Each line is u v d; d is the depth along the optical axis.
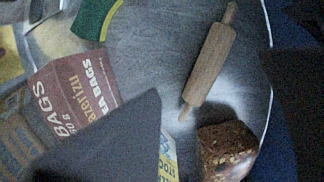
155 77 0.199
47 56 0.164
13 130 0.168
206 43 0.149
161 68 0.192
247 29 0.157
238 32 0.161
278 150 0.200
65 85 0.083
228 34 0.128
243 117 0.246
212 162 0.165
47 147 0.351
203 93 0.168
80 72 0.107
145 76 0.198
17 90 0.112
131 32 0.163
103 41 0.167
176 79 0.201
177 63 0.188
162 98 0.217
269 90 0.213
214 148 0.179
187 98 0.177
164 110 0.229
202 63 0.155
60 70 0.076
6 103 0.080
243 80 0.202
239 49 0.175
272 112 0.224
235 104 0.227
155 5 0.145
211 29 0.141
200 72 0.158
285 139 0.171
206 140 0.201
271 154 0.238
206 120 0.244
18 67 0.109
